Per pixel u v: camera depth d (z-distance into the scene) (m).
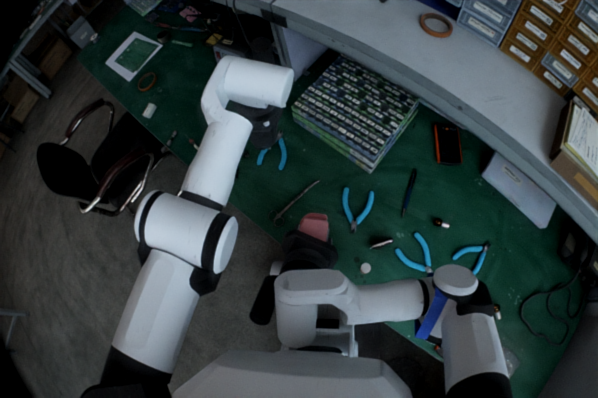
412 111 0.844
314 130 0.870
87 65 1.123
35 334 1.561
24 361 1.492
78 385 1.448
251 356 0.352
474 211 0.795
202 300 1.581
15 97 2.076
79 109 2.067
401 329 0.732
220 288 1.593
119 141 1.398
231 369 0.281
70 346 1.532
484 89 0.532
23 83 2.083
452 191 0.814
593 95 0.433
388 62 0.581
